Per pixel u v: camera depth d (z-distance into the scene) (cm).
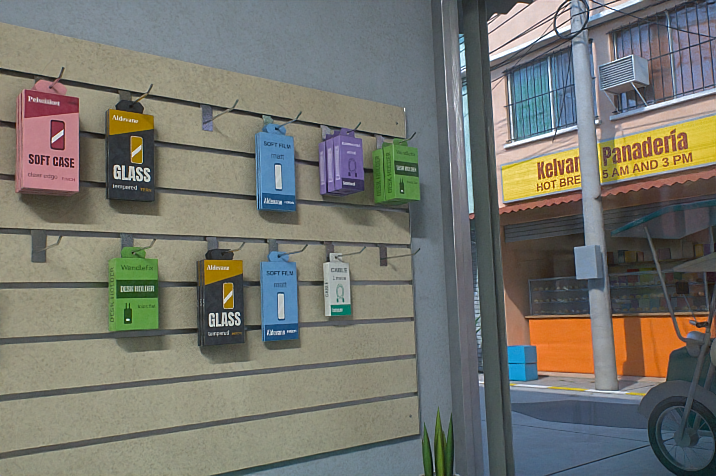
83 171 136.0
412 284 188.7
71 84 137.6
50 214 131.2
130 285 133.8
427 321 193.4
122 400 135.9
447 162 200.8
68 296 131.6
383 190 178.4
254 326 157.8
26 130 123.3
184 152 150.0
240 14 165.3
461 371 193.6
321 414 165.2
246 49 165.3
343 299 168.5
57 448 128.7
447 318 198.7
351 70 185.7
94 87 140.5
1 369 123.1
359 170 167.5
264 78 165.4
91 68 139.2
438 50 205.4
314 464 164.7
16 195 127.8
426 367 191.3
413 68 201.0
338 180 164.6
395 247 188.0
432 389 191.8
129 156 138.4
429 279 195.7
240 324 148.3
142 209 142.7
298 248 166.2
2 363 123.3
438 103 204.6
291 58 173.4
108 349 135.3
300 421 161.3
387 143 183.7
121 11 146.5
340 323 173.4
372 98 189.4
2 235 125.6
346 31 186.1
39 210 130.0
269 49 169.5
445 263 199.9
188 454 143.2
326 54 180.8
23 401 124.8
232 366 151.7
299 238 166.7
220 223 153.7
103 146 139.0
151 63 147.5
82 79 137.8
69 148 127.6
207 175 152.9
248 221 158.3
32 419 125.4
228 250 148.9
